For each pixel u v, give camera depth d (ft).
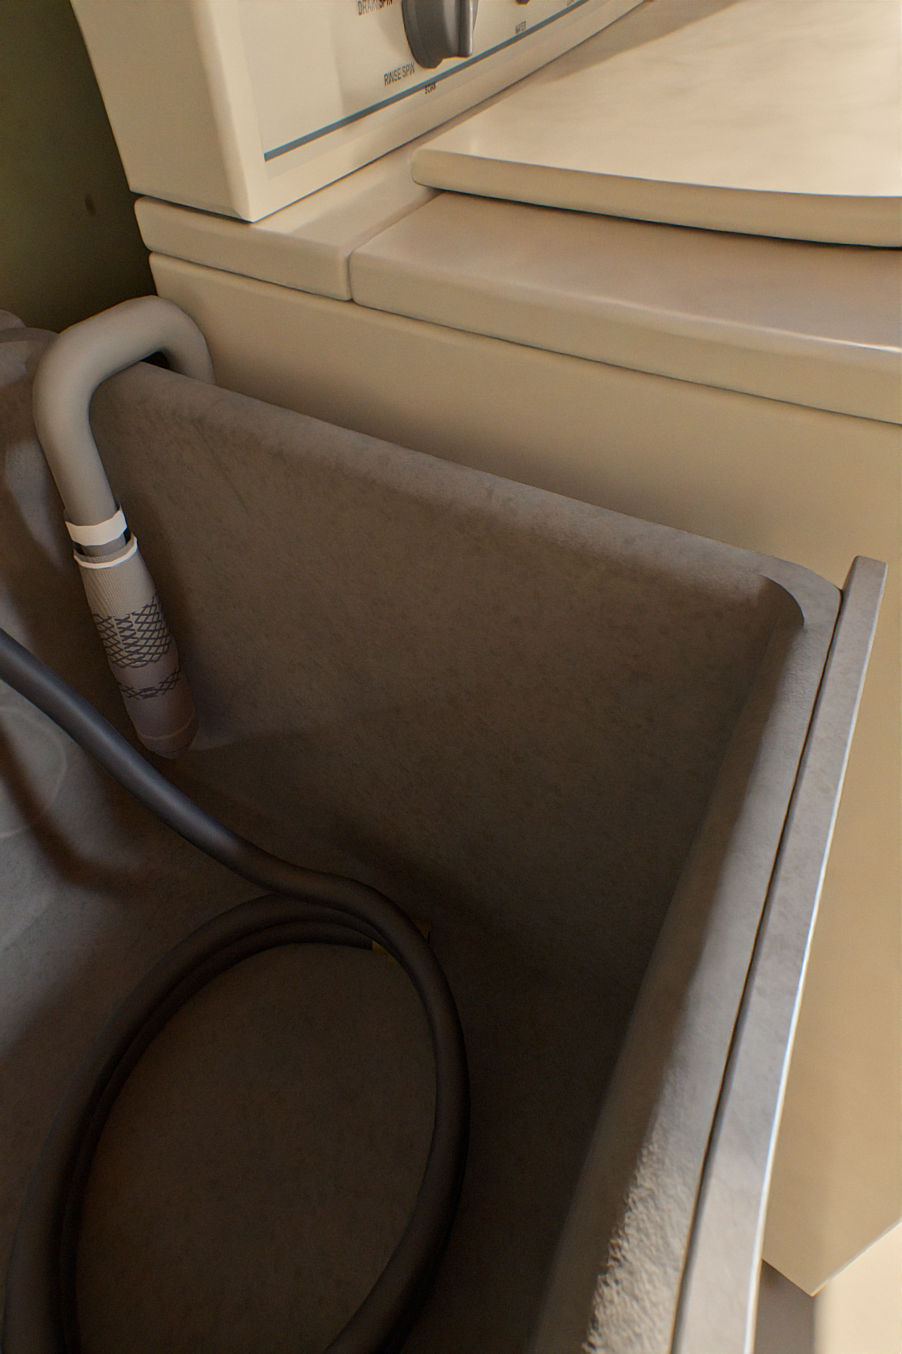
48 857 1.941
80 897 1.968
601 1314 0.520
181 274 1.557
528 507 1.145
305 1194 1.523
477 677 1.374
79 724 1.548
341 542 1.363
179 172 1.421
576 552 1.113
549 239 1.350
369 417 1.511
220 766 2.133
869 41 1.799
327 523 1.355
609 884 1.510
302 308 1.447
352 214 1.461
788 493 1.173
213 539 1.558
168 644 1.701
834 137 1.417
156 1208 1.521
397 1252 1.340
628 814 1.368
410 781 1.680
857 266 1.210
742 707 1.114
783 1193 2.465
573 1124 1.592
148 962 1.847
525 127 1.589
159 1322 1.418
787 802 0.774
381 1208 1.504
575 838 1.486
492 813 1.585
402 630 1.410
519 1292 1.419
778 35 1.961
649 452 1.248
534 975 1.800
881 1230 2.271
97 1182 1.555
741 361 1.101
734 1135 0.573
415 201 1.512
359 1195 1.519
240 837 1.718
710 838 0.780
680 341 1.127
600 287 1.202
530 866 1.619
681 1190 0.555
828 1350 2.800
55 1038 1.739
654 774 1.279
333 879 1.707
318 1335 1.391
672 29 2.132
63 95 1.906
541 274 1.244
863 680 0.880
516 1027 1.722
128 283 2.159
